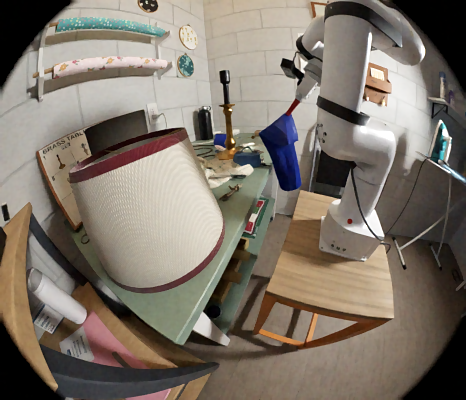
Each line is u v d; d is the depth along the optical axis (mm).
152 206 147
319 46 197
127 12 195
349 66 88
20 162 137
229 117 505
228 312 569
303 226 372
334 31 70
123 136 311
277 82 829
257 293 849
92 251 231
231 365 494
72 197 288
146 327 539
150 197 144
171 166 158
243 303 802
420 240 805
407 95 398
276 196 1270
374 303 169
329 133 168
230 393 356
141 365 197
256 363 494
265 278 931
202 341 612
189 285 187
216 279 209
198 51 741
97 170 109
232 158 546
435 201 581
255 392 352
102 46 233
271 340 595
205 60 845
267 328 657
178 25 481
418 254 702
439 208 565
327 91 136
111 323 279
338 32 67
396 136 624
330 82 124
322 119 169
